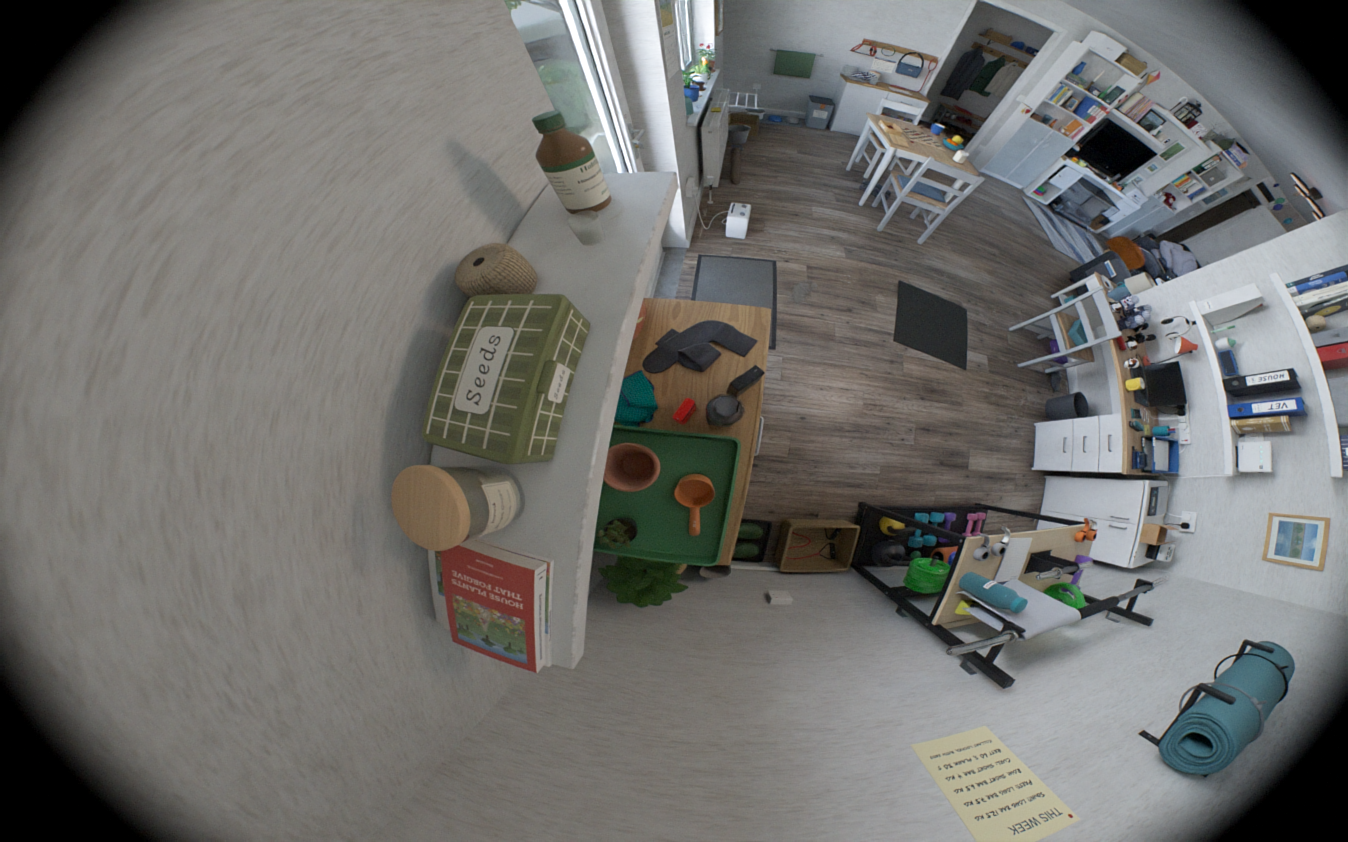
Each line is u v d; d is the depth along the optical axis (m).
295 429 0.132
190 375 0.053
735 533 0.732
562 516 0.267
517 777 0.145
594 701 0.387
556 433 0.272
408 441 0.258
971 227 1.714
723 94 1.254
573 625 0.247
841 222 1.774
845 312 1.655
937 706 0.285
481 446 0.216
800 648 0.654
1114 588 0.456
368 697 0.111
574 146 0.208
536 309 0.232
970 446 1.460
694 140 1.240
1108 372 1.013
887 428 1.530
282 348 0.113
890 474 1.487
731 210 1.546
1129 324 0.679
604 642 0.646
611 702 0.393
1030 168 1.400
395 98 0.083
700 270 1.756
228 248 0.053
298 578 0.110
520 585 0.226
